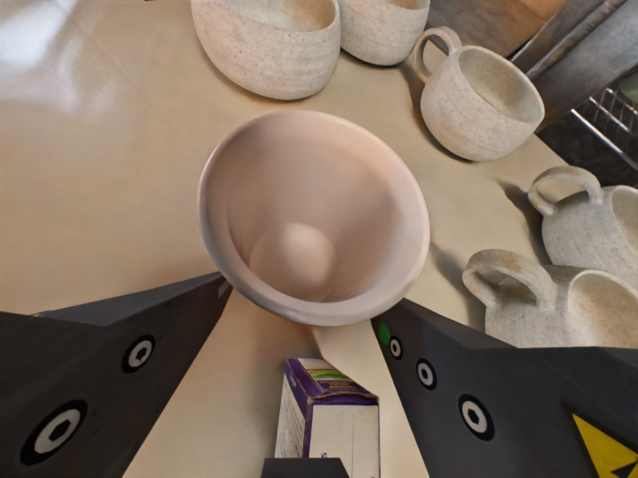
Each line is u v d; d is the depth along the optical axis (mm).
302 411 71
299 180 106
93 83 162
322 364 117
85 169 140
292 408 86
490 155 222
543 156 303
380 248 94
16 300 110
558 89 373
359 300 63
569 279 140
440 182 227
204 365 121
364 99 241
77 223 129
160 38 193
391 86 263
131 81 171
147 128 161
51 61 159
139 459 103
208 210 56
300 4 212
